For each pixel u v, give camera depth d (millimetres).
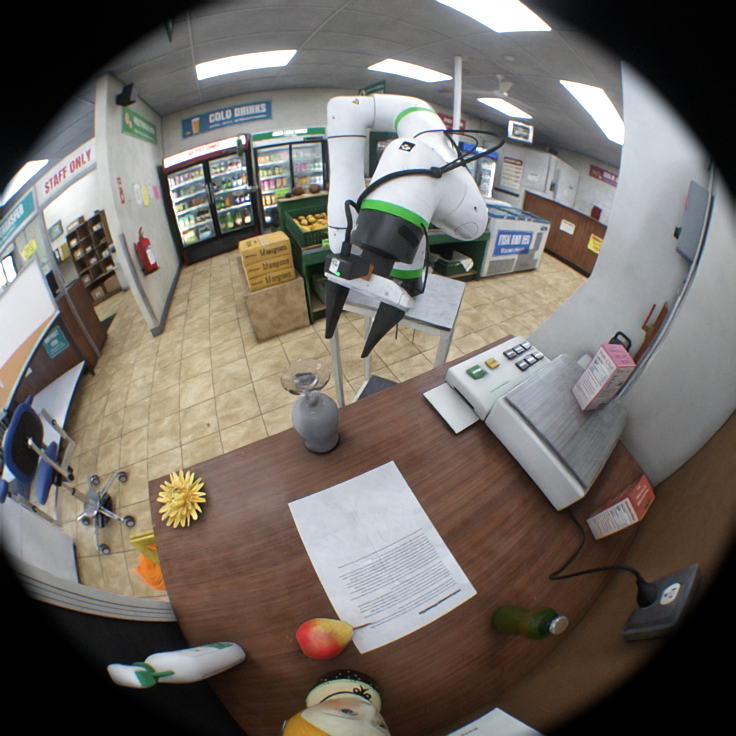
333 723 64
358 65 1832
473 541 363
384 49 1299
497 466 461
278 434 514
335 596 305
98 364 1892
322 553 356
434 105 3724
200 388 1703
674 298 351
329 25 702
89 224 2068
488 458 475
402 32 849
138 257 1745
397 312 355
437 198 310
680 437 291
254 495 420
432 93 2975
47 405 1156
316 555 353
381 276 358
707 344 191
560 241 3808
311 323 2223
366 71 2077
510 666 176
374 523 396
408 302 347
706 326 186
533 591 277
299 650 229
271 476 450
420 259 777
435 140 386
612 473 408
